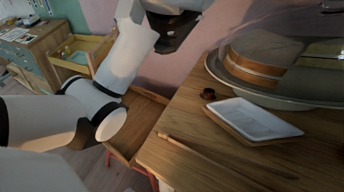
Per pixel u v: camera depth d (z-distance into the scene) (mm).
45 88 1585
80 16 1156
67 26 1281
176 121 534
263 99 500
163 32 347
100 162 1194
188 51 794
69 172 79
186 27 327
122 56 285
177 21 303
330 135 430
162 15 308
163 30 338
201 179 419
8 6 1950
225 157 438
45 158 87
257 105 507
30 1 1518
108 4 931
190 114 538
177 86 960
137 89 986
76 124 255
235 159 431
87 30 1195
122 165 1135
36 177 71
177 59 854
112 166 1150
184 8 258
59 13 1311
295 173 396
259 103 503
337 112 459
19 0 1660
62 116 239
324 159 404
